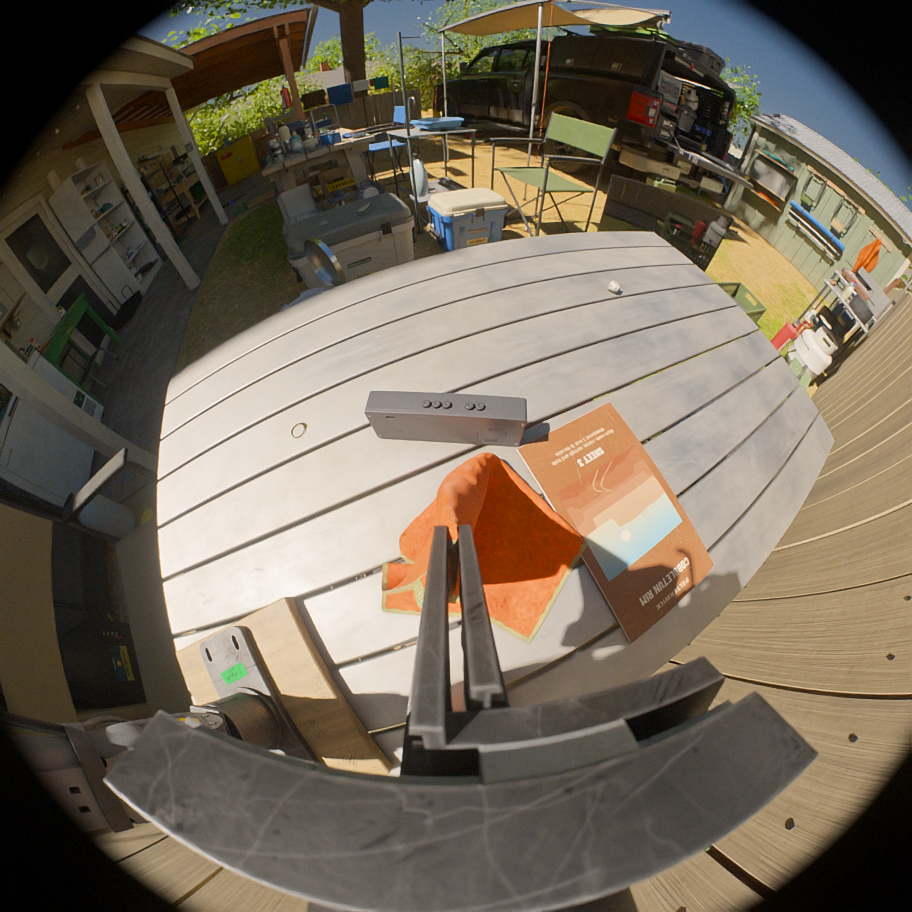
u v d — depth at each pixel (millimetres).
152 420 1185
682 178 1862
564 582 257
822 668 88
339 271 751
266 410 340
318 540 276
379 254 1319
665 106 1188
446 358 363
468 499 159
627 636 229
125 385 1341
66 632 326
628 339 381
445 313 398
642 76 922
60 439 765
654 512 277
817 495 335
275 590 254
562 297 415
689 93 1142
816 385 1281
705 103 1155
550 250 477
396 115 1839
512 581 256
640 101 1164
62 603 405
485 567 252
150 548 497
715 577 248
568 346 372
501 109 2525
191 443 324
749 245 2293
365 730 198
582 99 1564
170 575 251
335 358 370
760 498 281
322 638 238
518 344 372
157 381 1311
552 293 419
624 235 531
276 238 1925
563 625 243
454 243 1515
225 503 290
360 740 184
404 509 289
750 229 2703
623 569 256
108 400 1303
